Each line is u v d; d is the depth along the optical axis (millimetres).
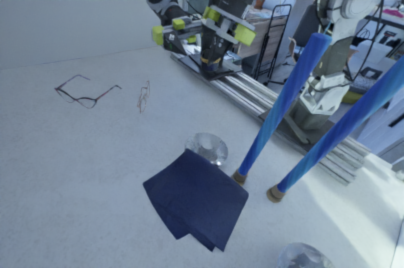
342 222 393
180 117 559
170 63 801
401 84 189
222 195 387
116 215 341
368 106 214
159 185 387
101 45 748
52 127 466
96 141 453
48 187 360
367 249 361
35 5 565
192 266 302
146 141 475
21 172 375
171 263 301
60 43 659
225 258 317
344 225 389
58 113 502
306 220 384
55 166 393
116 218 337
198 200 374
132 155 439
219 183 393
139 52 836
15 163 386
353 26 344
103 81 637
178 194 377
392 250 367
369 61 2937
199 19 478
